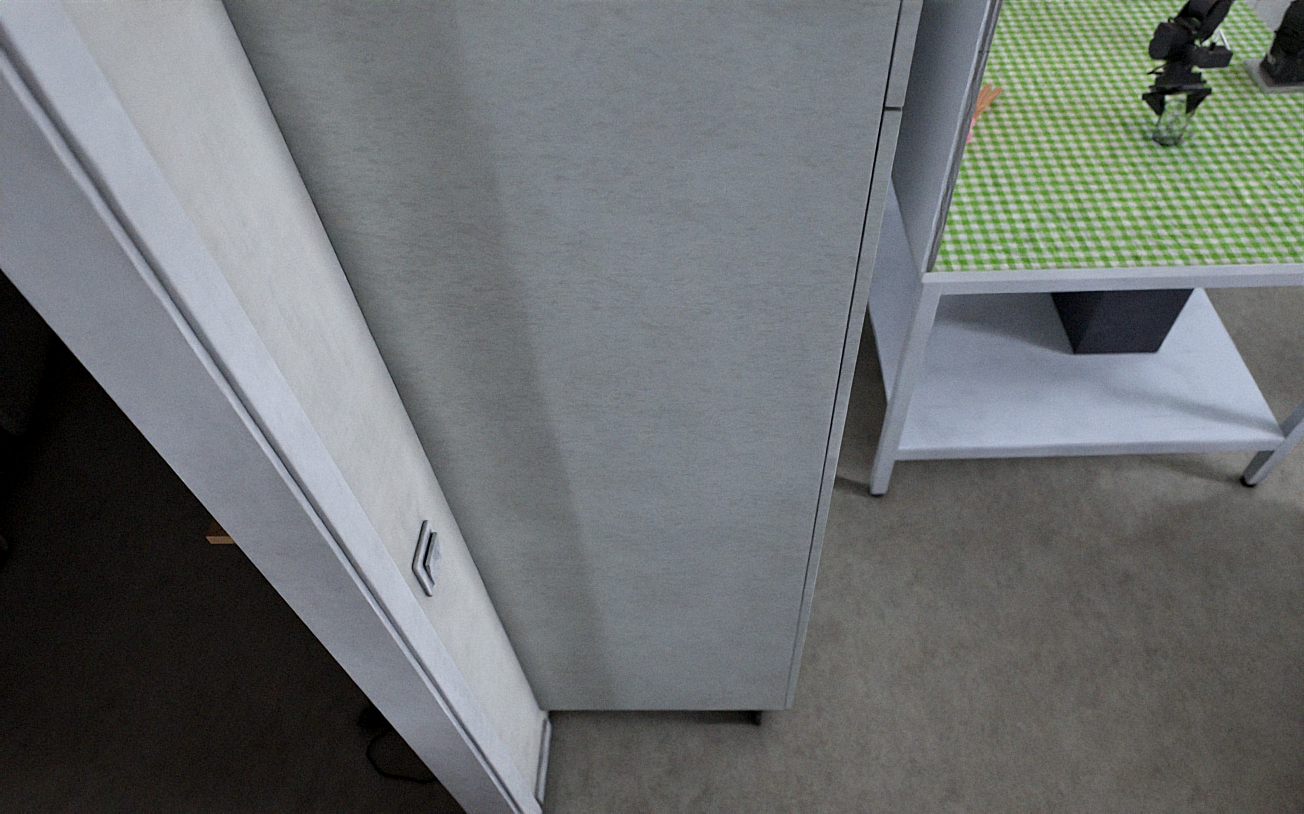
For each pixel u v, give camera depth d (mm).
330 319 926
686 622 1653
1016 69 2303
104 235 594
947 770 2028
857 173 857
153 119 635
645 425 1175
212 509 867
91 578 2363
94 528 2463
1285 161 2040
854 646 2221
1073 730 2083
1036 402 2409
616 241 925
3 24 488
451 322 1021
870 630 2248
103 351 685
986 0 1369
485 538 1409
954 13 1537
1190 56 1956
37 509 2505
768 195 877
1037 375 2471
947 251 1852
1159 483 2524
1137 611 2274
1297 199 1951
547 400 1133
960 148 1581
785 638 1709
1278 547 2389
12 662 2215
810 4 725
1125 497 2495
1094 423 2361
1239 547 2390
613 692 1934
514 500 1321
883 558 2379
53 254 607
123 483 2559
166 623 2279
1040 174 2017
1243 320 2933
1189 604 2285
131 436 2668
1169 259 1830
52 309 649
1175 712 2108
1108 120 2151
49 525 2470
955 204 1951
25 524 2473
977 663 2190
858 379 2785
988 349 2535
